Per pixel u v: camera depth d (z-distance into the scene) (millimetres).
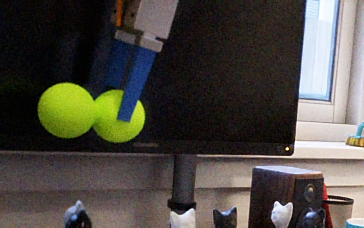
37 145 920
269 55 1141
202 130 1080
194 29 1045
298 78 1185
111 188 1230
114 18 899
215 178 1368
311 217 1164
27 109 906
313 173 1301
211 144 1093
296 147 1451
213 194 1385
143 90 1007
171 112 1041
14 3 876
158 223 1315
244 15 1098
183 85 1047
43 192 1166
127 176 1247
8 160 1110
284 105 1176
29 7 889
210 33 1064
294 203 1265
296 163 1495
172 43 1025
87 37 943
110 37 926
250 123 1136
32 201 1157
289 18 1156
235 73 1103
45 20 904
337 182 1581
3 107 886
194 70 1055
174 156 1267
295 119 1194
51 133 931
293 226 1272
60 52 922
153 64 1011
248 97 1126
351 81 1768
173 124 1046
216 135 1098
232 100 1107
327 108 1738
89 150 968
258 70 1131
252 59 1120
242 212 1437
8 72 884
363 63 1738
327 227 1408
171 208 1253
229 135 1114
